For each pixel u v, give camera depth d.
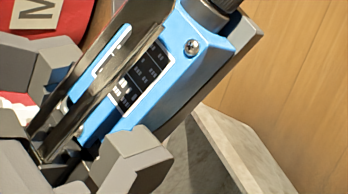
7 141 0.126
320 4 0.264
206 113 0.291
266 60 0.305
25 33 0.501
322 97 0.268
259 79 0.312
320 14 0.265
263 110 0.311
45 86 0.173
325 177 0.270
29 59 0.171
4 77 0.173
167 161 0.158
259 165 0.281
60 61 0.171
